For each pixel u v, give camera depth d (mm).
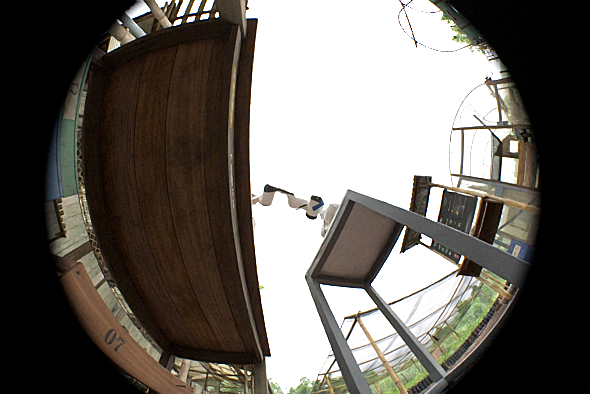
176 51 341
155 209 448
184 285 526
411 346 329
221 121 360
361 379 202
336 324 390
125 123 358
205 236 501
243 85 422
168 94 380
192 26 267
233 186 451
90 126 270
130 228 438
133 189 416
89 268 1338
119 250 440
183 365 915
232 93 371
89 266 1351
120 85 310
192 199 469
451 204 1671
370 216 651
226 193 401
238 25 295
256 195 1128
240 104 435
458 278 3643
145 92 352
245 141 463
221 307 576
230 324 608
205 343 624
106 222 389
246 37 377
